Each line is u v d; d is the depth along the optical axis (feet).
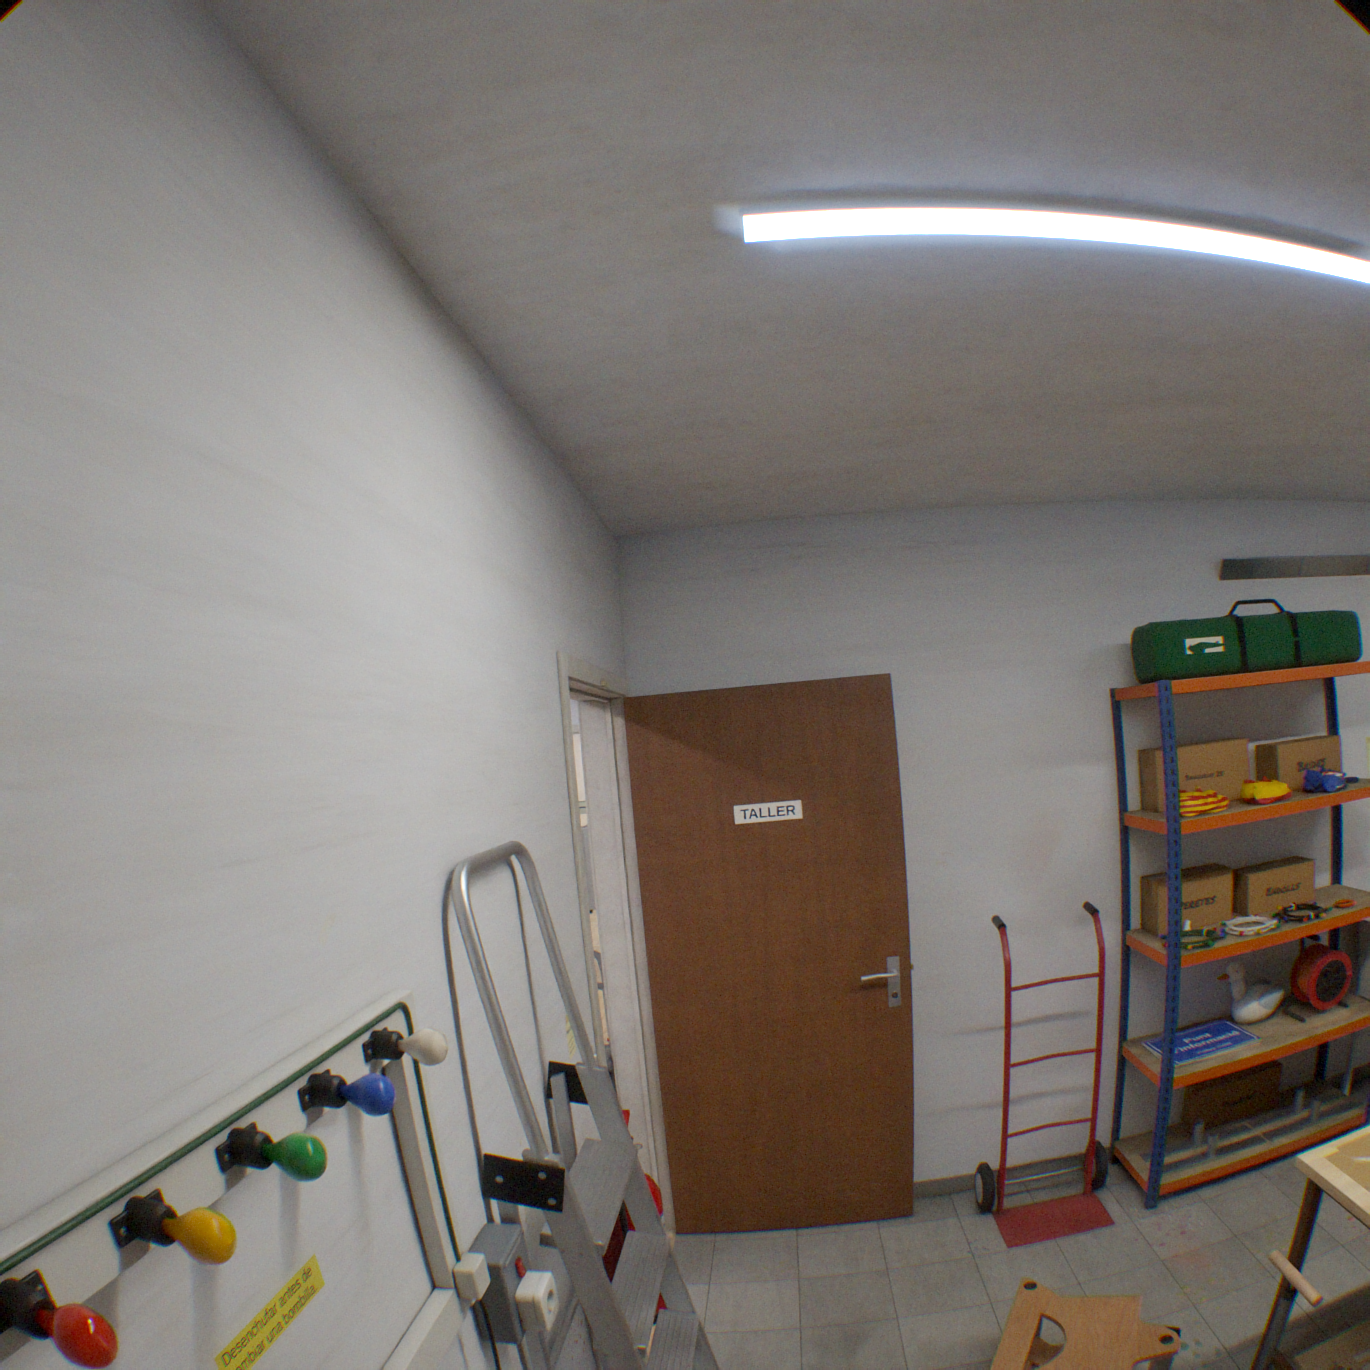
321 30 2.025
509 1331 3.146
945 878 9.604
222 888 2.122
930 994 9.566
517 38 2.301
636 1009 9.507
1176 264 3.912
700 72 2.605
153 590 1.917
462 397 4.638
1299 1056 8.961
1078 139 2.897
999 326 4.974
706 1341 4.789
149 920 1.774
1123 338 5.021
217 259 2.119
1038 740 9.551
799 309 4.763
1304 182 2.783
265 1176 2.005
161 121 1.677
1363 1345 3.416
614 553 9.940
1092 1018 9.345
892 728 9.238
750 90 2.730
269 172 2.355
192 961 1.922
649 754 9.479
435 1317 2.623
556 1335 4.220
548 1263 4.381
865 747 9.260
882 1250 8.315
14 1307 0.829
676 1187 9.273
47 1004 1.352
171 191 1.812
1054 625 9.574
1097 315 4.709
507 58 2.406
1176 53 2.147
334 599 3.000
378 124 2.654
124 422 1.763
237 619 2.334
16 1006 1.256
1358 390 5.347
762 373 5.720
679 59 2.519
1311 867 8.598
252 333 2.381
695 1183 9.254
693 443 7.103
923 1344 6.352
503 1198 3.613
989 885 9.549
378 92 2.456
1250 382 5.553
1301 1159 4.312
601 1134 4.849
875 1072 9.111
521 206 3.450
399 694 3.555
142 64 1.503
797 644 9.860
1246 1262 5.984
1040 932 9.463
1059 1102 9.336
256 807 2.360
